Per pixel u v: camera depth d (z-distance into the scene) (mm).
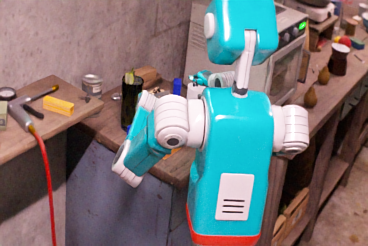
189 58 2382
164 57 2417
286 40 2210
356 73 2901
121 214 1932
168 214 1801
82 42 1926
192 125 1262
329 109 2490
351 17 3732
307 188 3245
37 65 1768
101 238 2031
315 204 3000
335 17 3210
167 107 1267
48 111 1635
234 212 1303
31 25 1693
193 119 1264
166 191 1780
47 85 1766
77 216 2080
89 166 1965
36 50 1744
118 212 1939
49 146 1936
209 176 1263
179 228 1853
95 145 1918
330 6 3126
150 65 2341
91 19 1931
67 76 1911
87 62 1982
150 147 1298
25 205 1912
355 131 3465
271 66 2169
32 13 1681
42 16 1722
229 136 1235
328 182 3330
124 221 1933
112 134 1879
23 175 1860
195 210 1307
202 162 1286
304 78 2466
